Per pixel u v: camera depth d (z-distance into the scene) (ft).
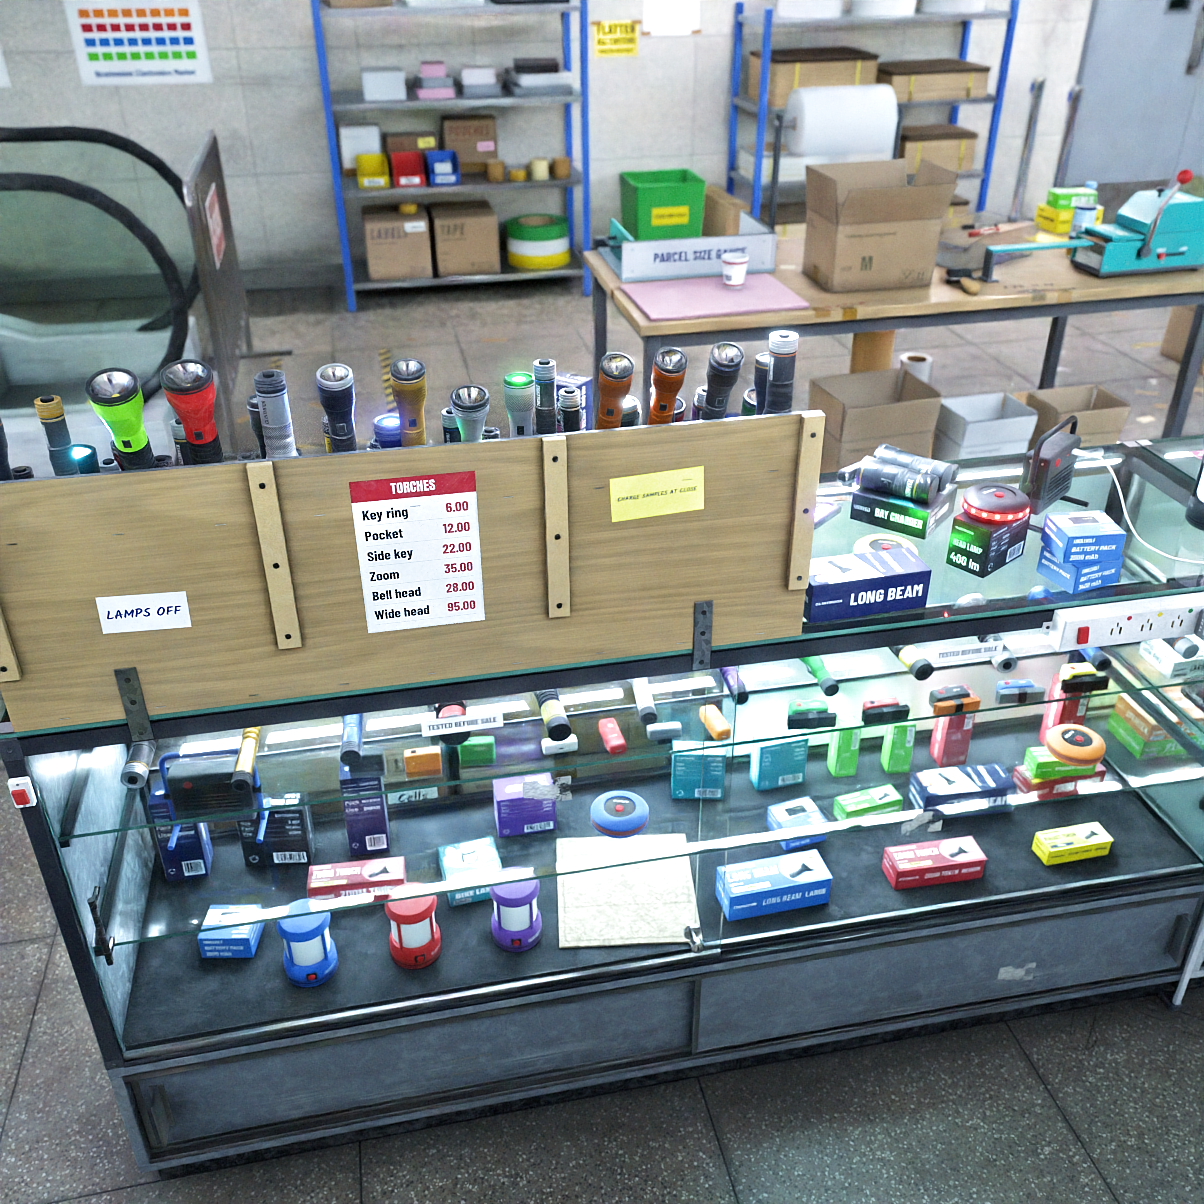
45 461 14.064
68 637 4.519
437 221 19.656
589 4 19.932
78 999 7.402
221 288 15.288
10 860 8.487
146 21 18.762
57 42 18.690
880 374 12.347
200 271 13.432
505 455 4.501
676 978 6.240
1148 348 17.837
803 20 19.127
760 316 10.406
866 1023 6.796
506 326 19.183
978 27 21.446
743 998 6.466
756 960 6.298
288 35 19.265
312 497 4.428
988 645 5.588
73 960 5.334
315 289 21.128
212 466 4.288
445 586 4.739
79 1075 6.925
